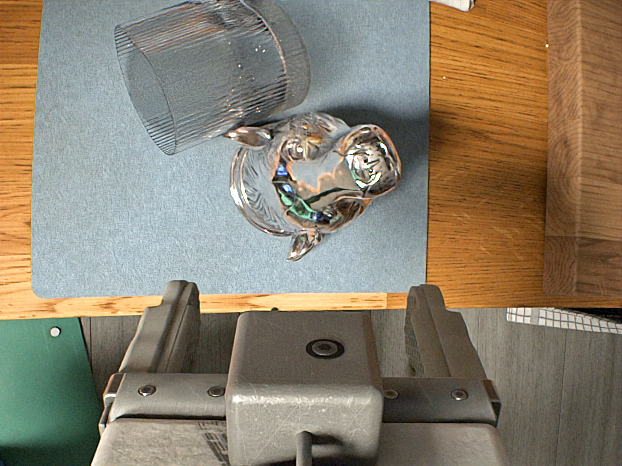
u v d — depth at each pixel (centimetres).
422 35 48.8
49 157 39.4
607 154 52.9
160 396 17.0
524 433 180.4
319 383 13.8
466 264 53.9
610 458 197.6
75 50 38.8
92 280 41.7
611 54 51.8
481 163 53.1
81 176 40.4
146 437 15.5
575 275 53.2
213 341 140.6
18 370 123.5
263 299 47.2
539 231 56.6
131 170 41.7
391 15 47.5
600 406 192.0
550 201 55.0
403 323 159.1
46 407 126.8
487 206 54.0
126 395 17.0
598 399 191.2
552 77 53.4
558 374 182.6
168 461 14.8
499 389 174.3
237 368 14.2
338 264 48.7
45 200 39.7
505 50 52.6
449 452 15.4
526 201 55.6
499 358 172.8
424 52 49.1
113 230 41.8
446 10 49.8
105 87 40.1
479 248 54.2
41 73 38.2
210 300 45.6
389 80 48.2
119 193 41.6
